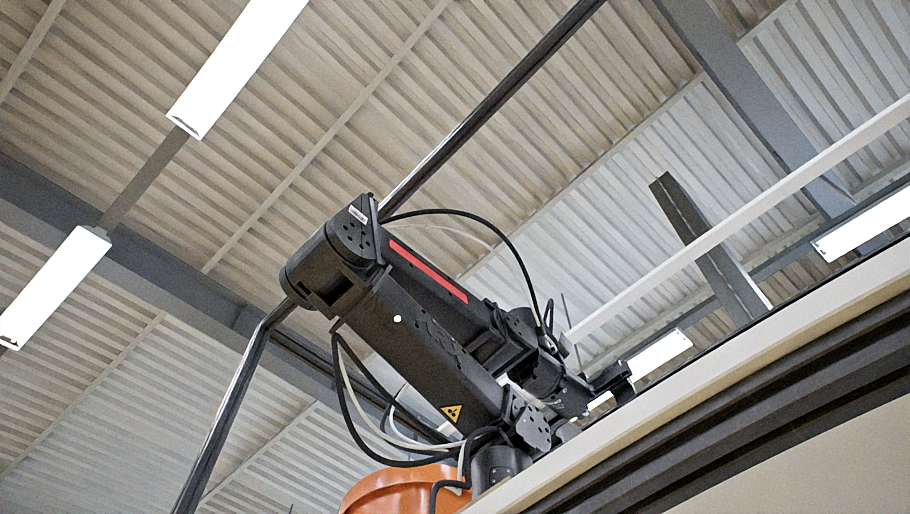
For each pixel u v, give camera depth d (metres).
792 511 0.468
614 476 0.428
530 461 0.575
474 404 0.595
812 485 0.451
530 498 0.460
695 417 0.401
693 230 5.378
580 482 0.440
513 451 0.567
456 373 0.587
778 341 0.379
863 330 0.358
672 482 0.399
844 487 0.452
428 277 0.663
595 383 0.807
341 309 0.571
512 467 0.551
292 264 0.572
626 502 0.410
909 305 0.349
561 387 0.768
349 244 0.550
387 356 0.589
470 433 0.610
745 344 0.394
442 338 0.601
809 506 0.464
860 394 0.360
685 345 6.081
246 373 1.368
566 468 0.444
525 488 0.462
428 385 0.595
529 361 0.758
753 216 1.374
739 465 0.389
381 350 0.588
